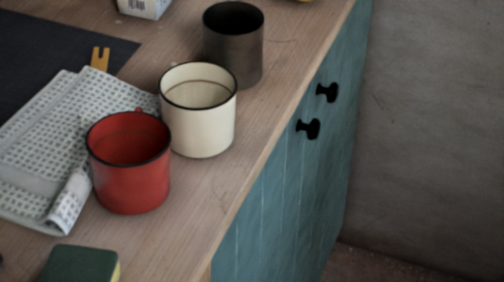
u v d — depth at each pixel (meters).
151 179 0.928
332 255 2.083
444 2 1.613
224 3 1.123
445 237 1.980
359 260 2.074
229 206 0.973
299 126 1.309
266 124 1.077
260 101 1.109
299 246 1.592
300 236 1.576
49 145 1.019
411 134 1.830
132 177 0.915
